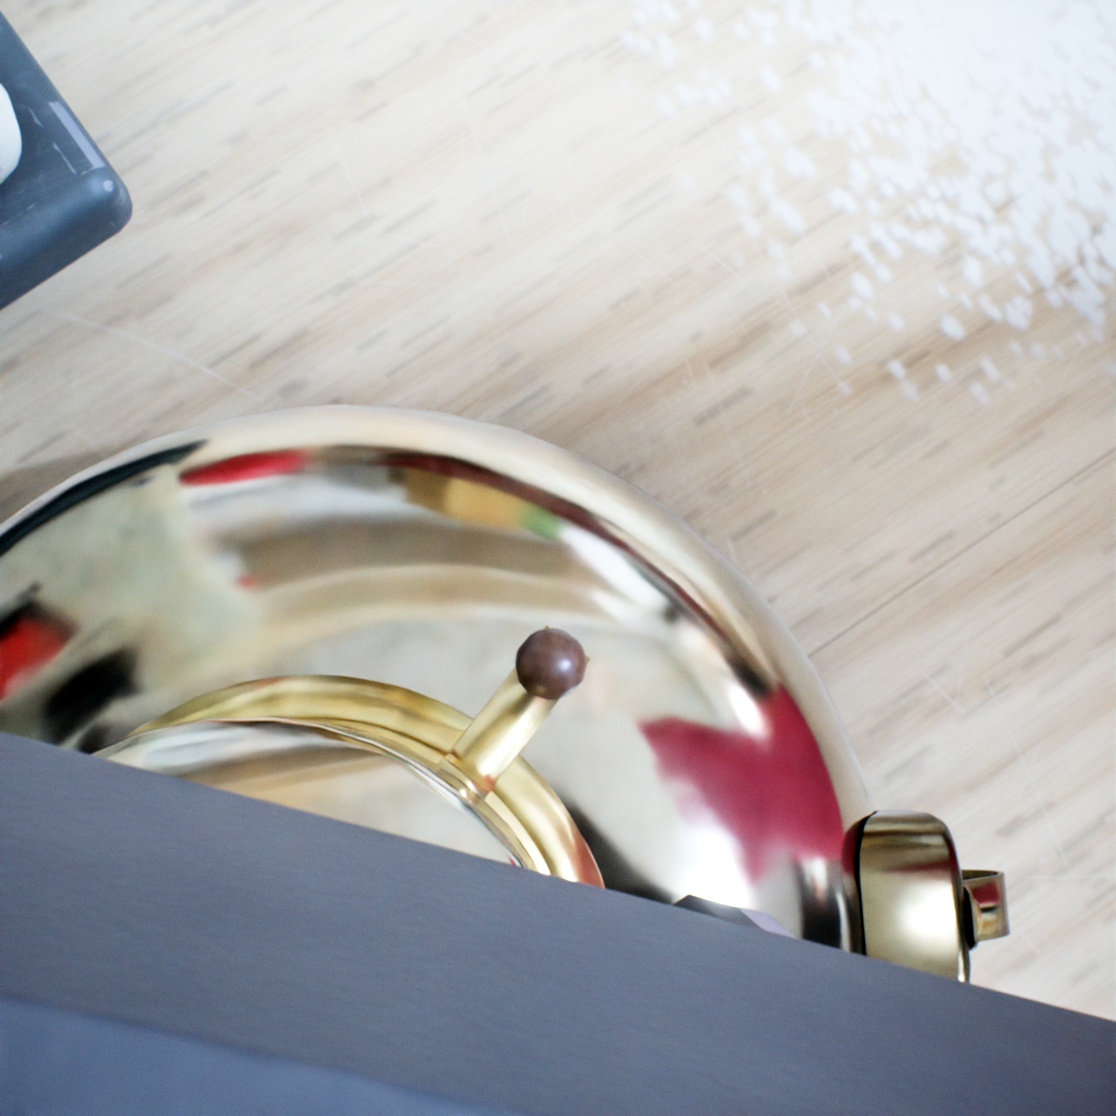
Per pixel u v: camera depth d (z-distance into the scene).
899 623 0.204
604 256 0.210
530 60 0.213
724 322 0.209
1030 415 0.208
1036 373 0.209
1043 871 0.200
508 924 0.057
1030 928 0.199
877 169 0.211
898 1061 0.055
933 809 0.201
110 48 0.212
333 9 0.213
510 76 0.213
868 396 0.208
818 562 0.205
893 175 0.211
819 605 0.204
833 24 0.214
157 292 0.207
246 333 0.207
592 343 0.208
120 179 0.189
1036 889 0.199
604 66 0.213
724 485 0.206
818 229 0.211
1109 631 0.204
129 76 0.211
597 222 0.210
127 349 0.206
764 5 0.215
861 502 0.206
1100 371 0.209
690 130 0.212
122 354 0.206
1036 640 0.204
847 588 0.204
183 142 0.210
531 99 0.212
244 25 0.213
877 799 0.201
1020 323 0.209
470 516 0.150
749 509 0.205
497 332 0.208
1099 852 0.200
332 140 0.211
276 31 0.213
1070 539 0.206
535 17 0.214
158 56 0.212
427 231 0.209
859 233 0.211
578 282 0.209
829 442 0.207
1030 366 0.209
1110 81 0.214
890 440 0.207
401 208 0.210
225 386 0.206
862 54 0.213
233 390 0.206
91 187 0.183
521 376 0.207
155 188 0.209
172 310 0.207
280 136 0.211
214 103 0.211
